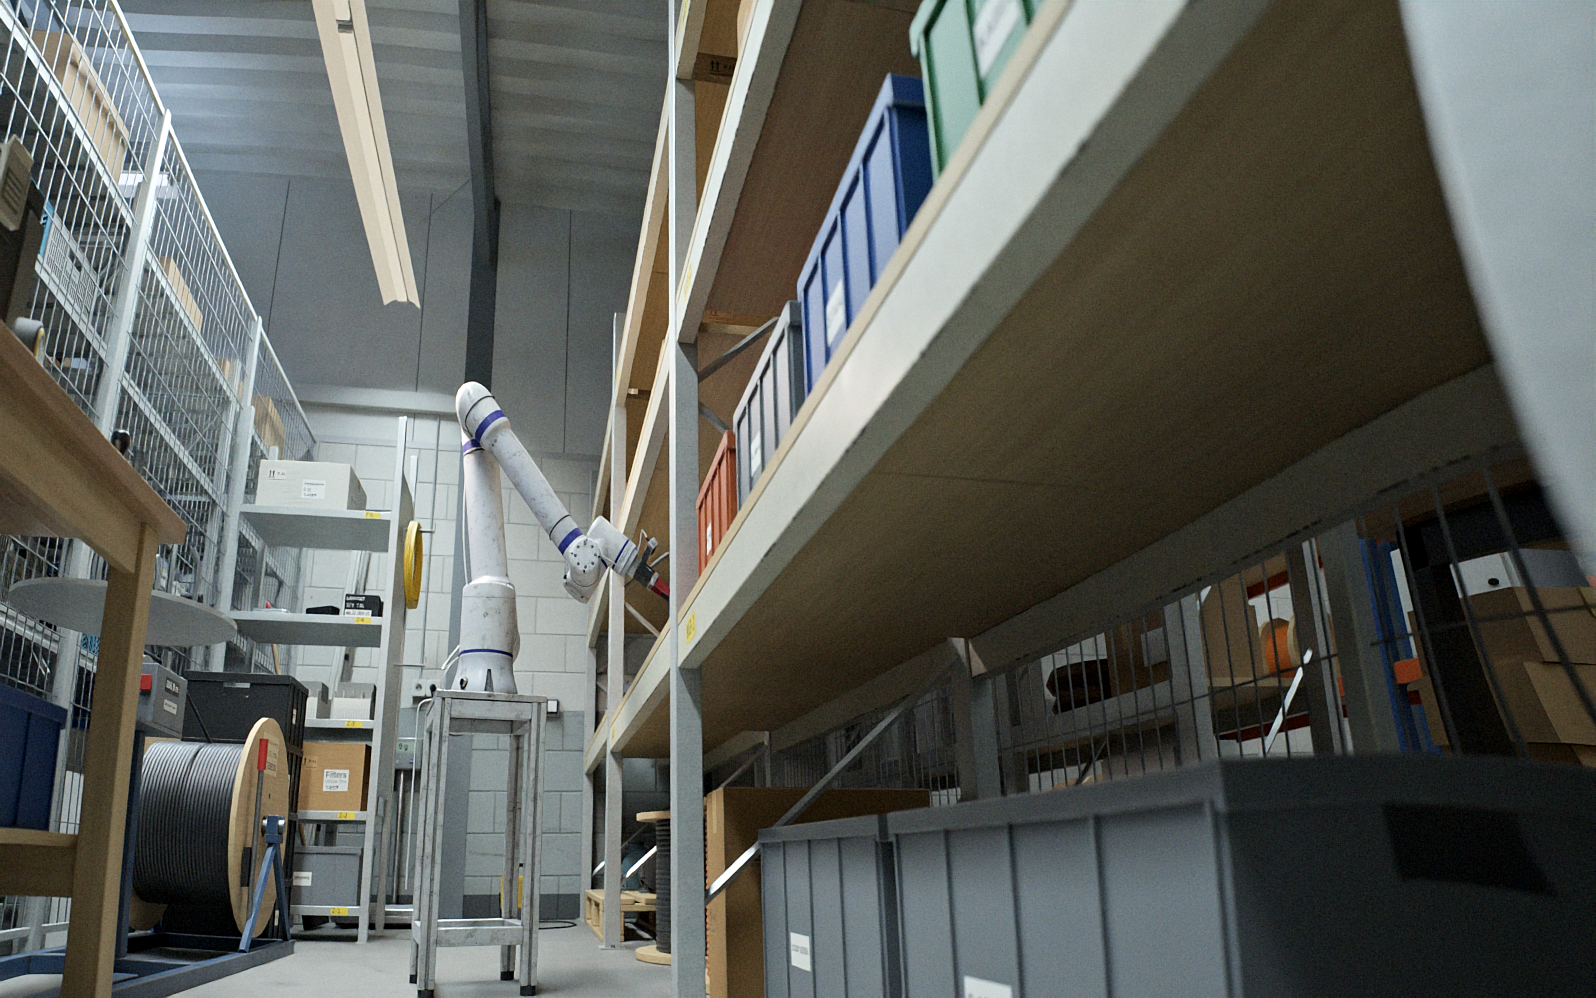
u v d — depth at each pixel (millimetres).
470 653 2403
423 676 5162
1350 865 572
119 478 1319
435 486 5461
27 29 2491
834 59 1426
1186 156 610
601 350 5897
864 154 924
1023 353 865
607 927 3294
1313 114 565
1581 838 603
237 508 3801
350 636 3979
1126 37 447
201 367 3817
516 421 5663
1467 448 876
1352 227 670
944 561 1468
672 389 2045
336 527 3993
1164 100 456
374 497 5377
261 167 5725
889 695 2407
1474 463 888
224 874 2601
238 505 3805
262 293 5577
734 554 1344
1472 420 874
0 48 2215
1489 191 266
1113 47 459
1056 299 781
